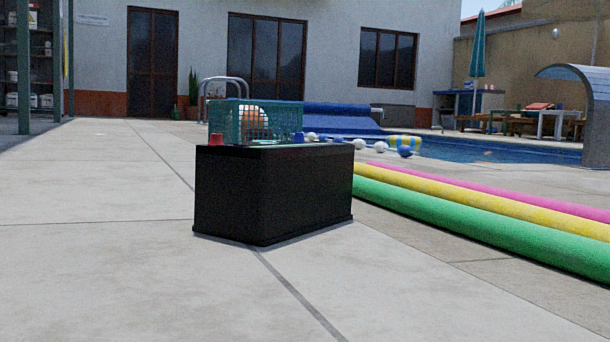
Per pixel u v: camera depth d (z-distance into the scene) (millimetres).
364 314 616
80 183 1521
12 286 657
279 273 758
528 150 6148
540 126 7499
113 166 1972
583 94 9035
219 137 970
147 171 1867
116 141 3309
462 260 875
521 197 1276
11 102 7332
